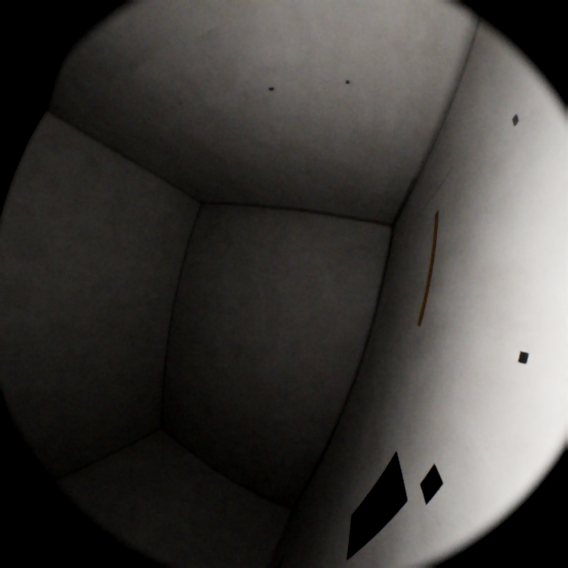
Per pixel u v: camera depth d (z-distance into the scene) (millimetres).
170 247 2745
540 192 165
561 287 125
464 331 378
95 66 442
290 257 2476
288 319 2387
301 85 715
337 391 2088
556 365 106
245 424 2388
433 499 193
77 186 1238
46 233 1047
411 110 663
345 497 609
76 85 517
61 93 521
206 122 1097
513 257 244
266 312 2488
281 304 2438
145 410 2559
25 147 580
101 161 1392
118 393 2060
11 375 659
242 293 2631
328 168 1426
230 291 2697
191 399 2736
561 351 104
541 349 140
